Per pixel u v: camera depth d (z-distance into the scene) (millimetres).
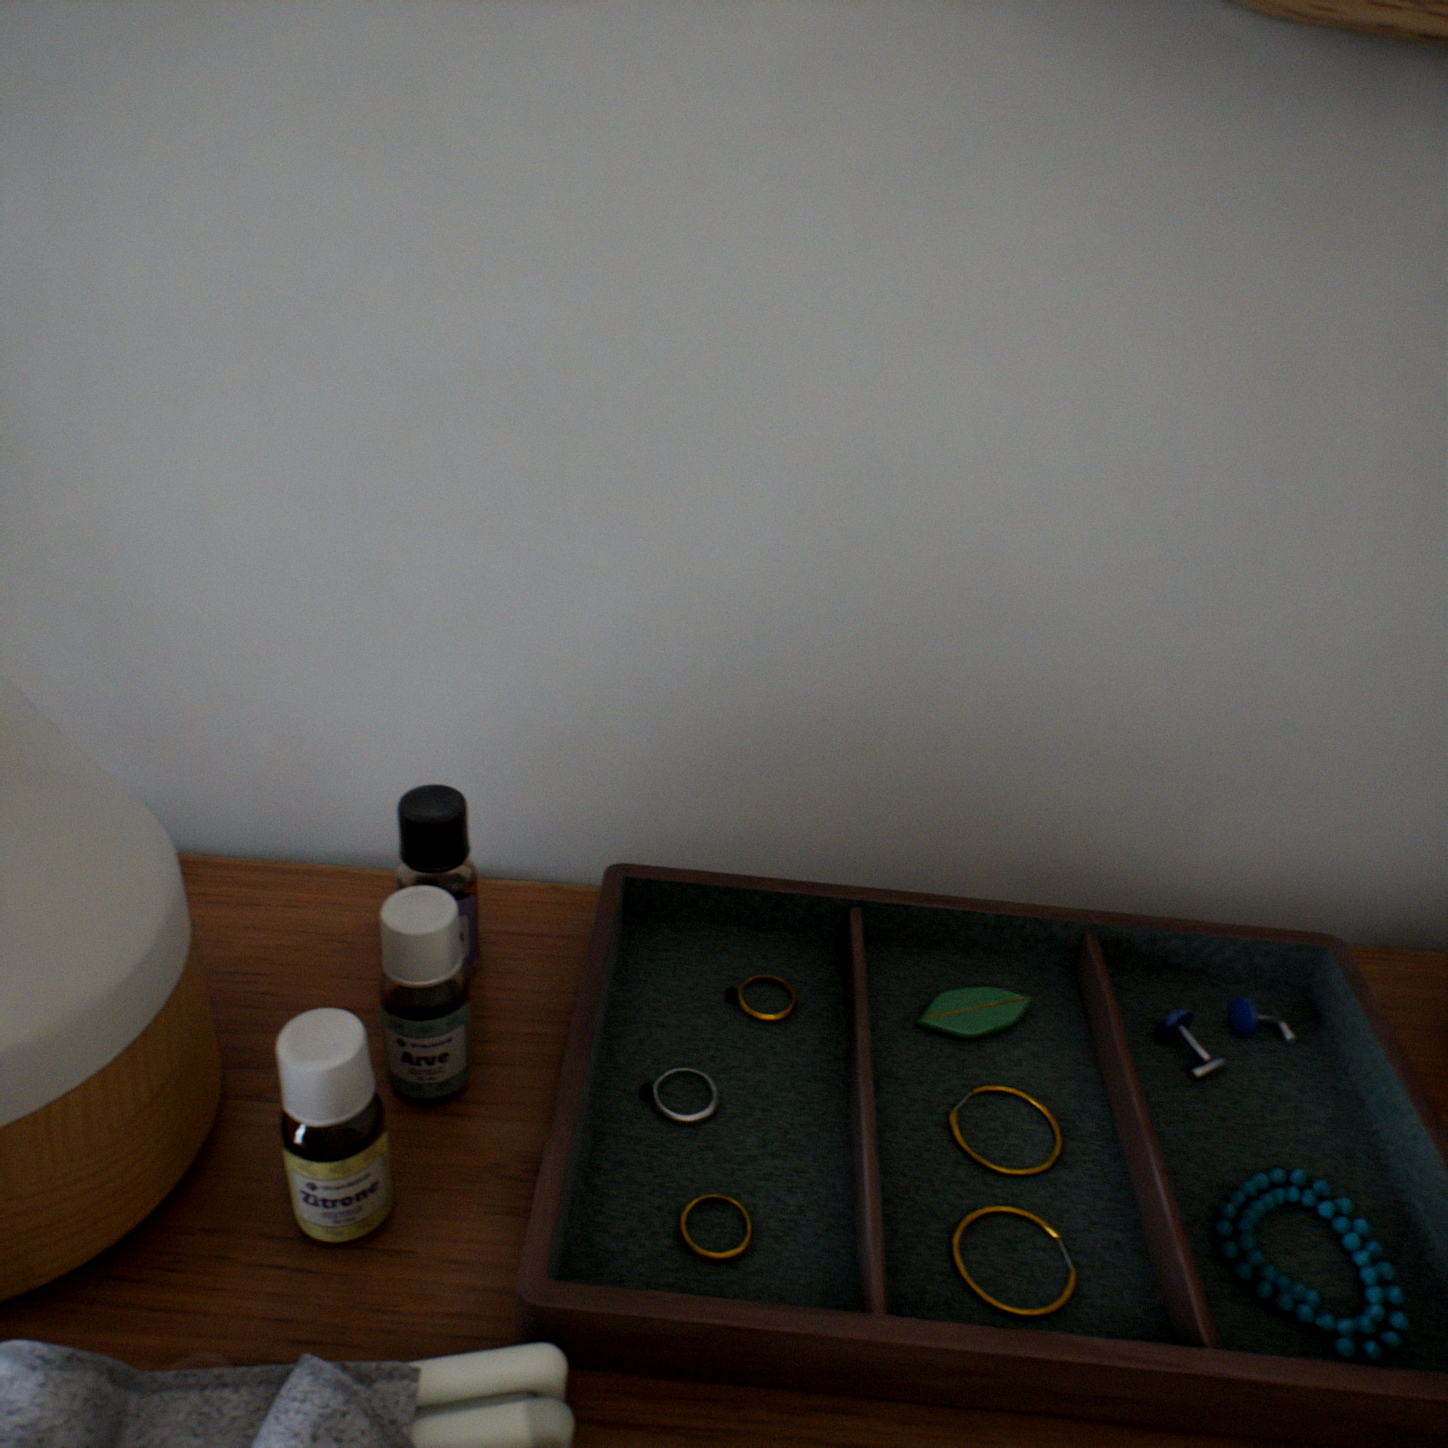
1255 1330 323
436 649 429
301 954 420
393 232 351
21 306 366
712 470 389
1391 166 334
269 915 434
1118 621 414
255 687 440
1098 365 366
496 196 345
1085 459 383
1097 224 344
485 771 458
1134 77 324
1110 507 391
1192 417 374
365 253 355
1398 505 388
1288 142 331
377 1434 250
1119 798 456
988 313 359
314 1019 304
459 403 379
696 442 384
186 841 481
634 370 371
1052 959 434
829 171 339
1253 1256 335
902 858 475
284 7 321
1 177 346
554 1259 311
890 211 344
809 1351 294
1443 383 366
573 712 442
